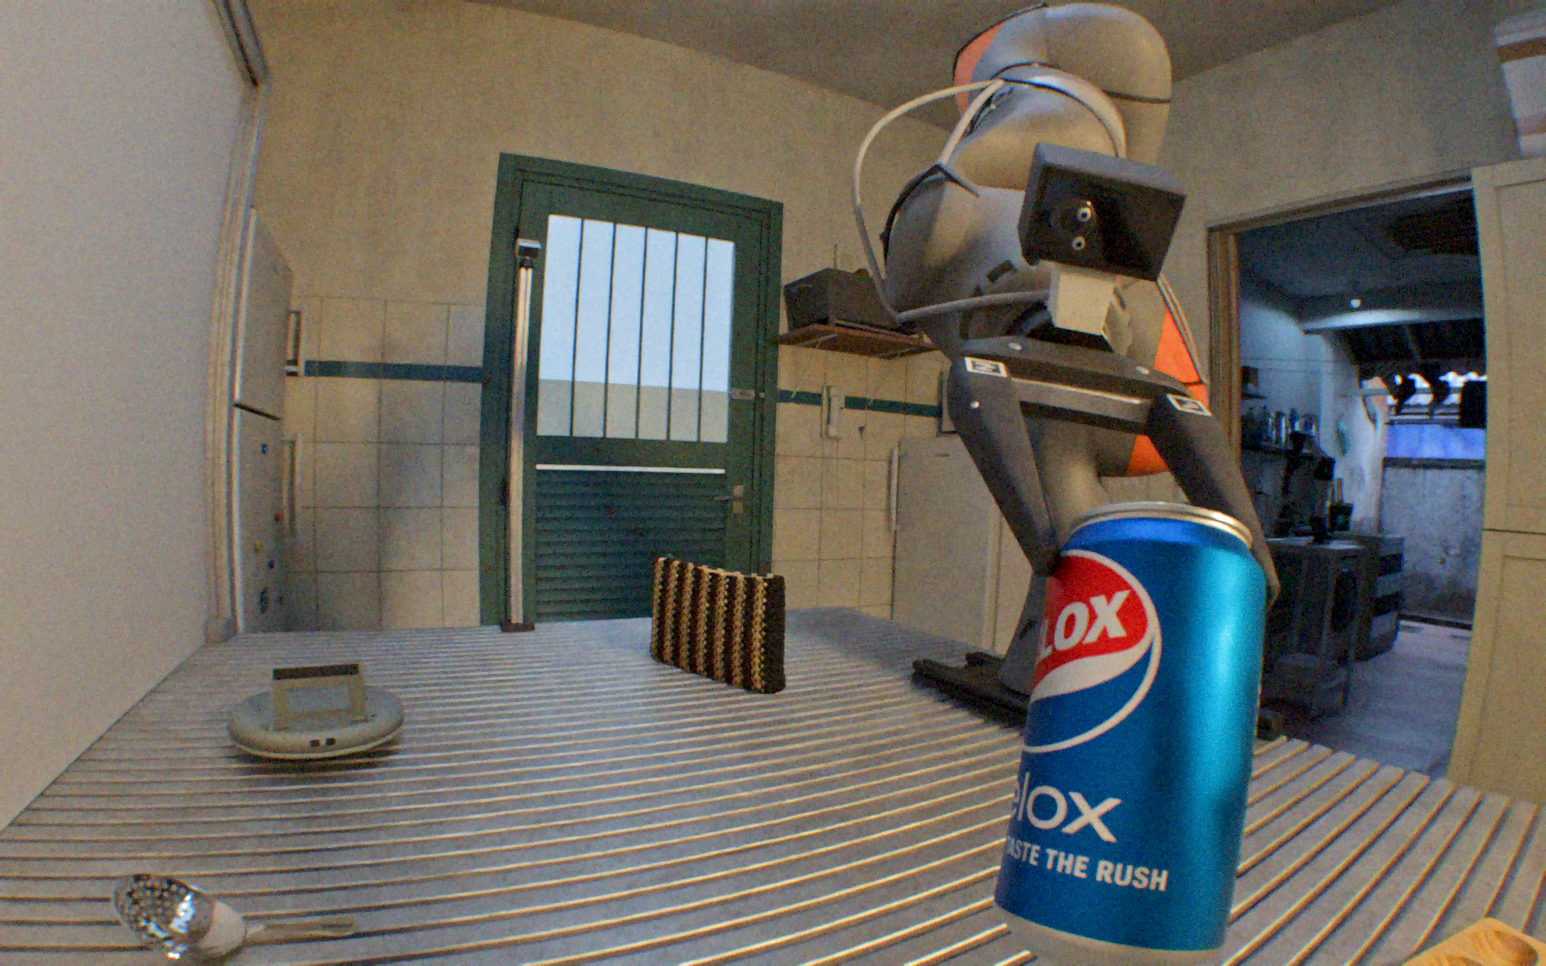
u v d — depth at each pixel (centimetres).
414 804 56.5
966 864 51.7
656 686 97.6
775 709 90.3
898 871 50.9
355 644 108.3
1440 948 30.8
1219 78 214.5
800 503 276.3
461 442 215.8
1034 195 28.5
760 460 267.3
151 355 74.5
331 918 38.7
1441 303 384.5
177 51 65.2
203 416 98.8
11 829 37.9
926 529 278.4
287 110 177.9
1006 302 34.9
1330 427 494.8
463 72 202.8
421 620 213.4
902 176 289.0
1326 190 186.5
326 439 195.5
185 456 90.6
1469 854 43.2
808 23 221.4
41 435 48.1
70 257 50.0
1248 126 207.8
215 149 88.2
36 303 45.0
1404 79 156.5
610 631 130.5
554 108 218.8
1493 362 120.2
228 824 47.5
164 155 69.0
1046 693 18.0
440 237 206.5
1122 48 57.3
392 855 47.8
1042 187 27.9
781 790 66.5
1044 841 16.1
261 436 156.6
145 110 60.5
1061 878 15.4
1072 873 15.2
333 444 196.7
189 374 90.4
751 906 45.9
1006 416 25.3
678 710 87.9
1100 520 18.7
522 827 55.1
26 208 40.7
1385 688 351.8
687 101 241.1
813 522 279.7
